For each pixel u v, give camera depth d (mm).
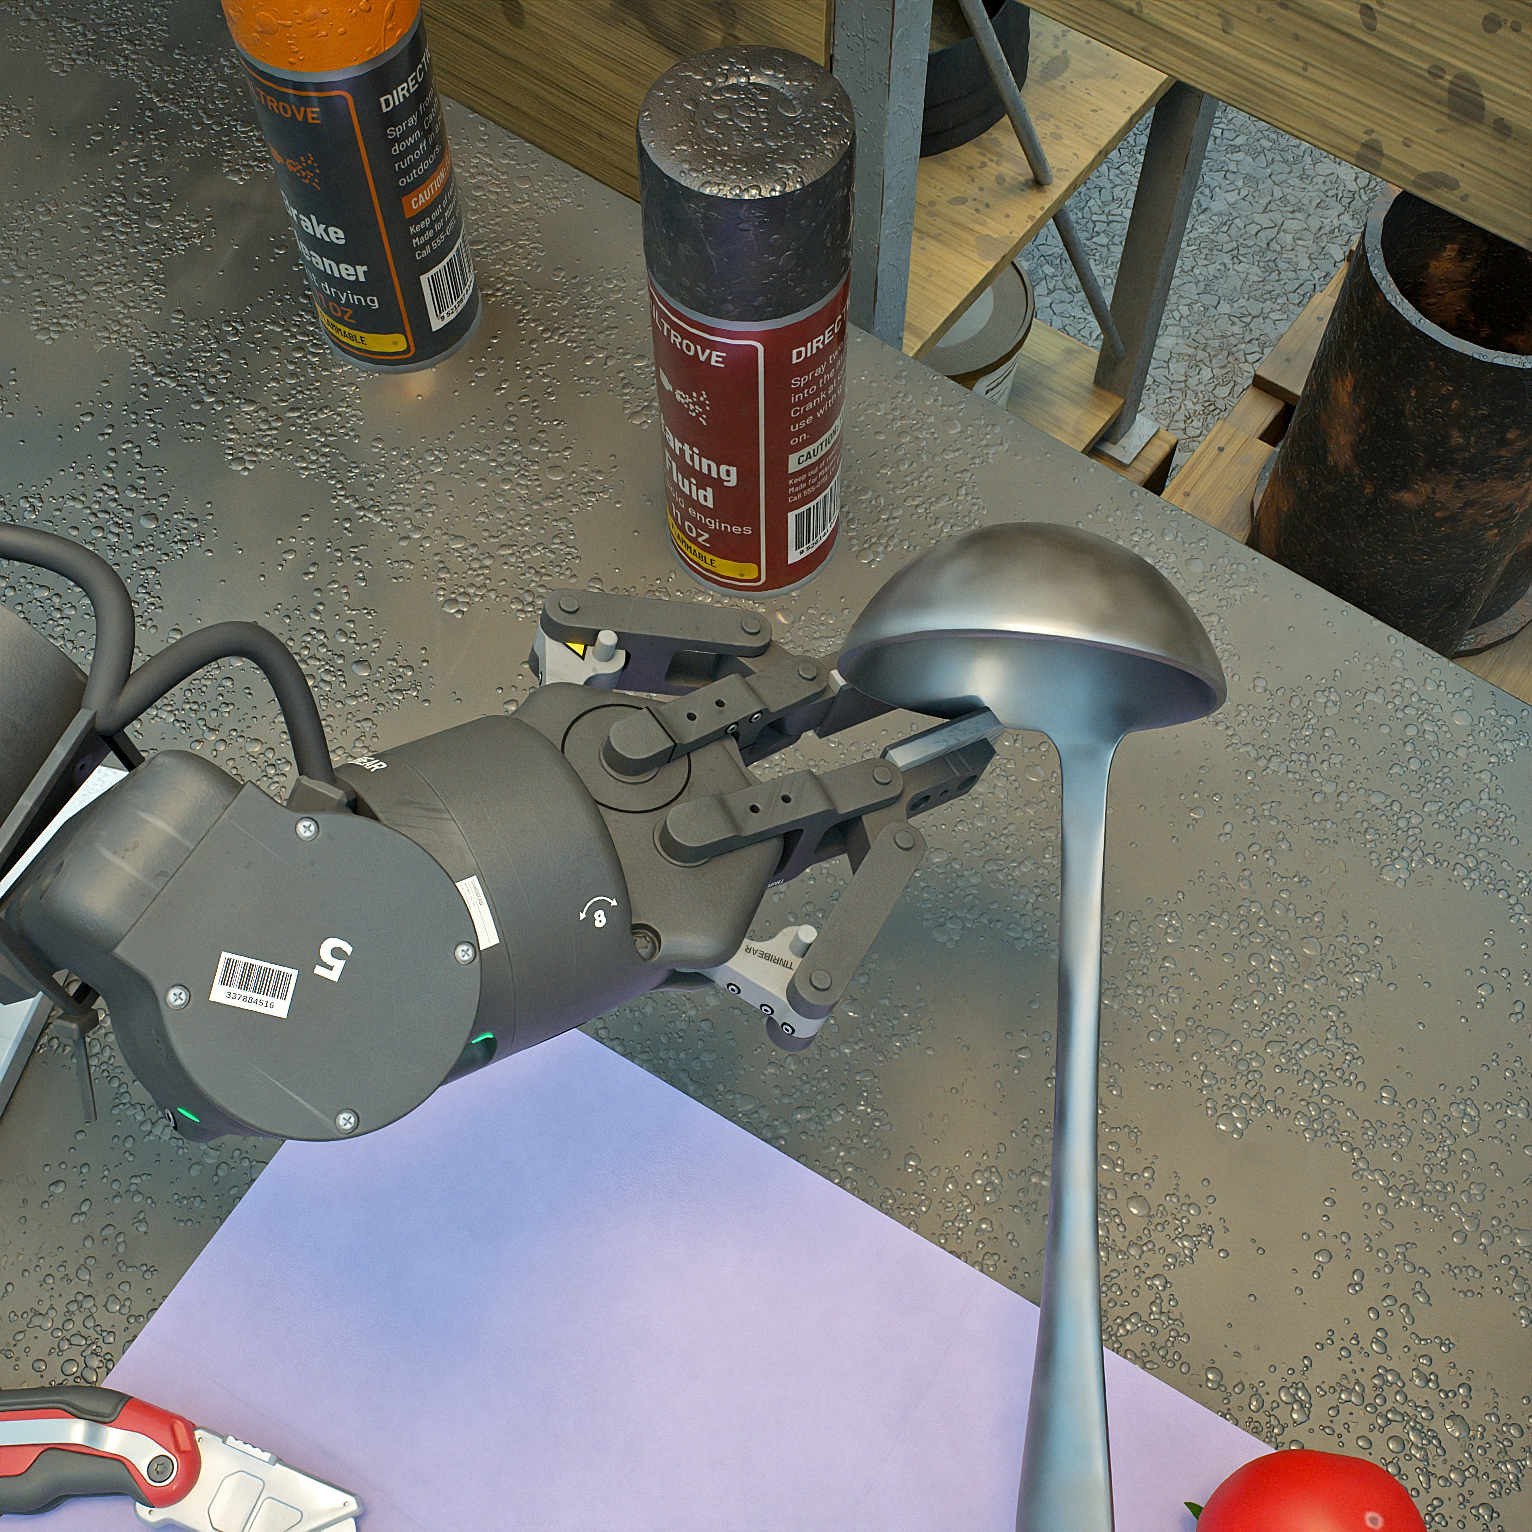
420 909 342
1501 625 1550
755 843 450
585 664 475
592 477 728
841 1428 559
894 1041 618
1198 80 540
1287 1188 593
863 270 1030
